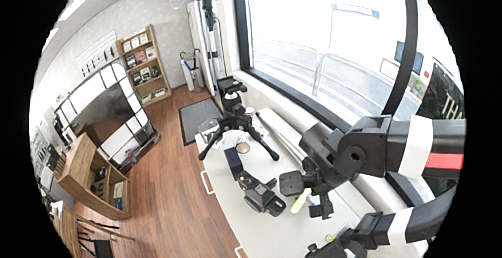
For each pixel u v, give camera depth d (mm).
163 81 2511
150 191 1012
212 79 2103
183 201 968
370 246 96
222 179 395
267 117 606
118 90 877
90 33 807
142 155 1364
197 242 705
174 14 1768
